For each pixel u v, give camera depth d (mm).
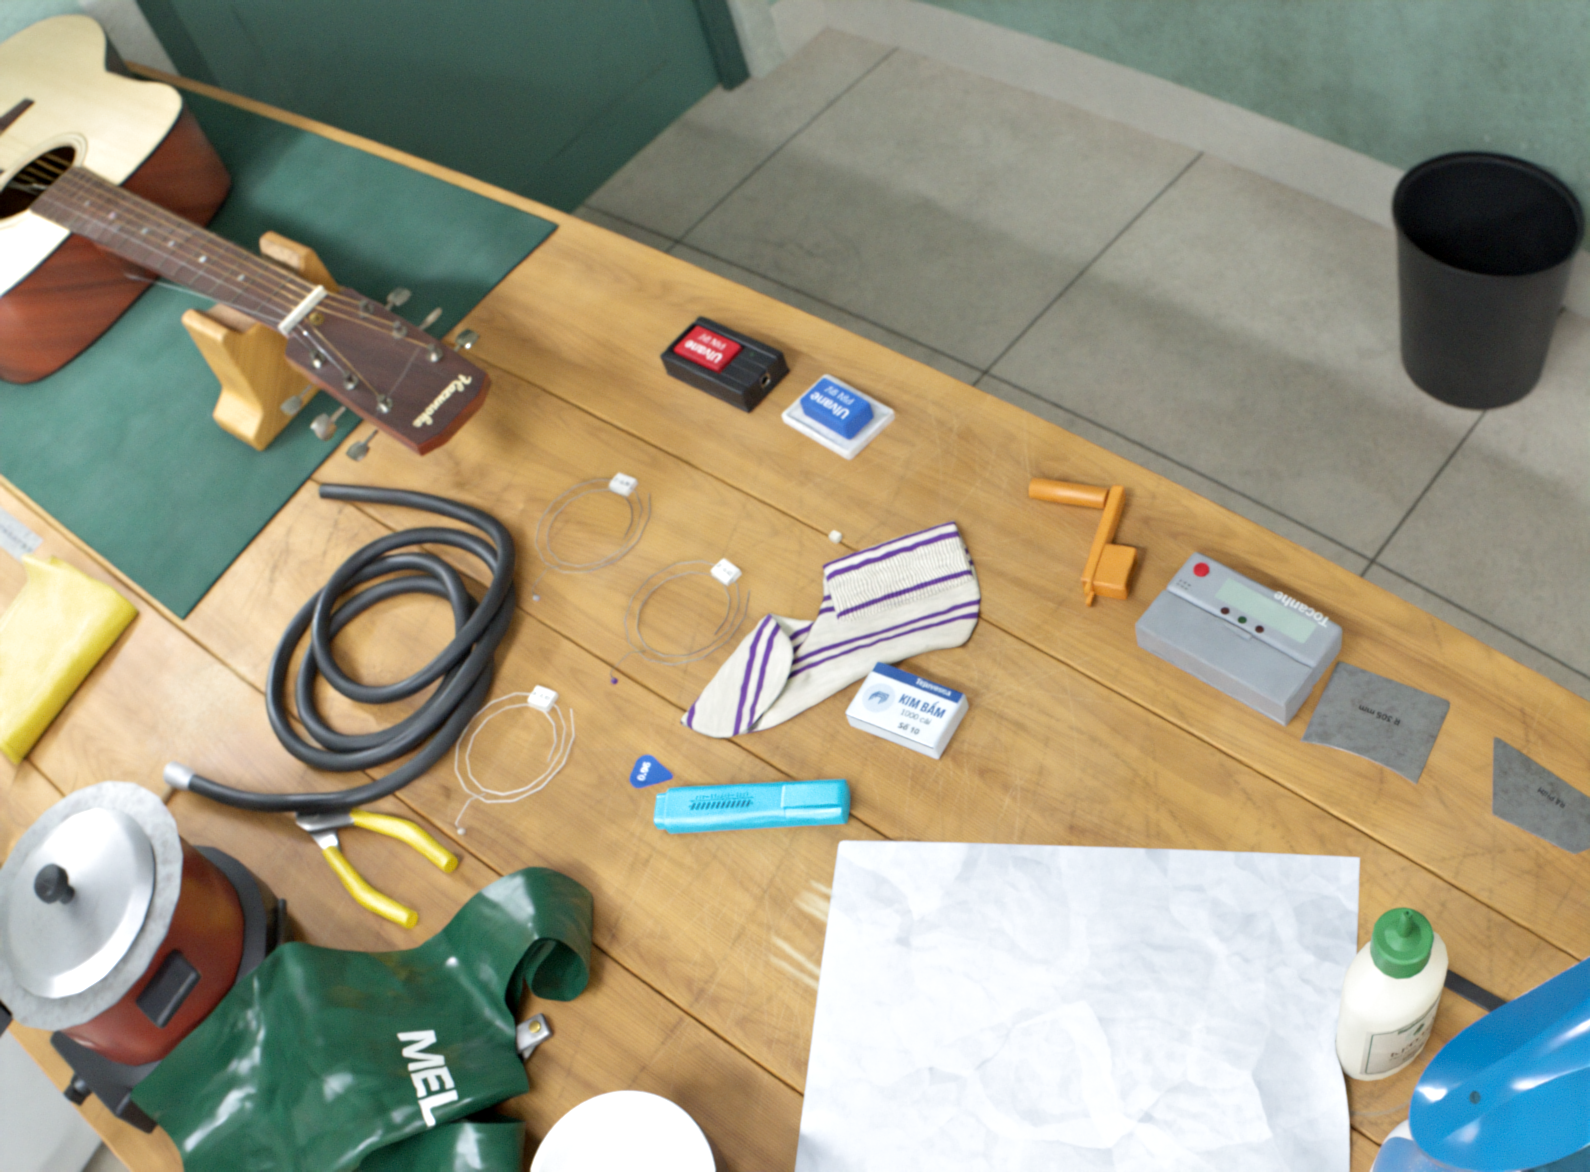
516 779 1020
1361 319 2175
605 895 984
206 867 911
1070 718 997
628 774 1013
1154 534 1040
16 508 1179
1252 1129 898
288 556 1113
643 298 1165
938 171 2357
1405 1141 796
